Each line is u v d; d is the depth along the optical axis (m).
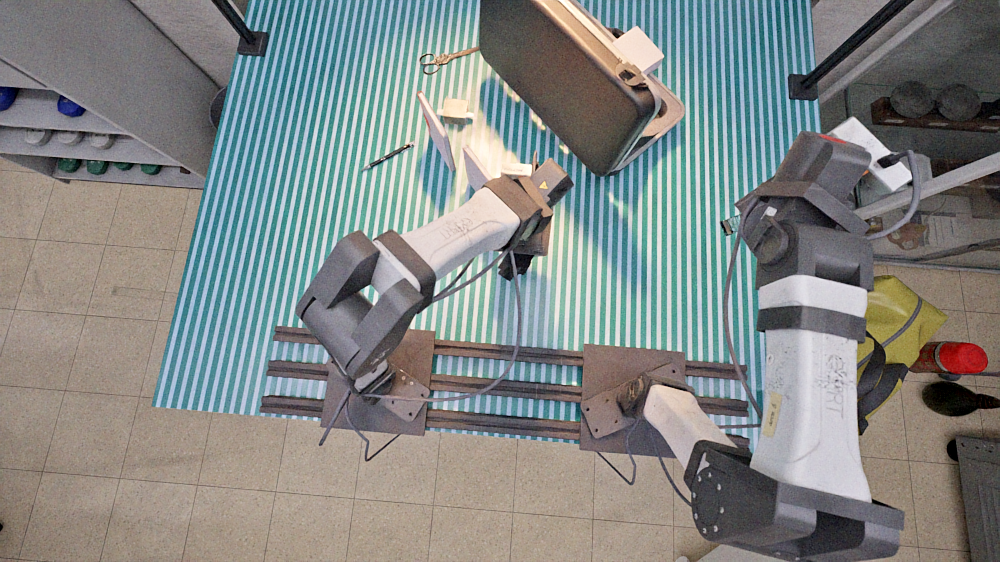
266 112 0.889
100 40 1.095
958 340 1.571
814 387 0.315
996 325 1.583
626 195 0.851
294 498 1.462
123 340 1.572
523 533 1.439
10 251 1.642
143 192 1.692
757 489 0.307
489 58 0.816
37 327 1.582
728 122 0.884
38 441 1.500
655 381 0.591
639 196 0.850
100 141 1.409
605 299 0.808
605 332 0.795
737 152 0.870
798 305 0.335
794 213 0.385
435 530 1.441
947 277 1.620
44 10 0.962
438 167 0.863
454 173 0.861
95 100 1.094
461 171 0.862
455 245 0.404
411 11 0.940
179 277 1.621
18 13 0.913
